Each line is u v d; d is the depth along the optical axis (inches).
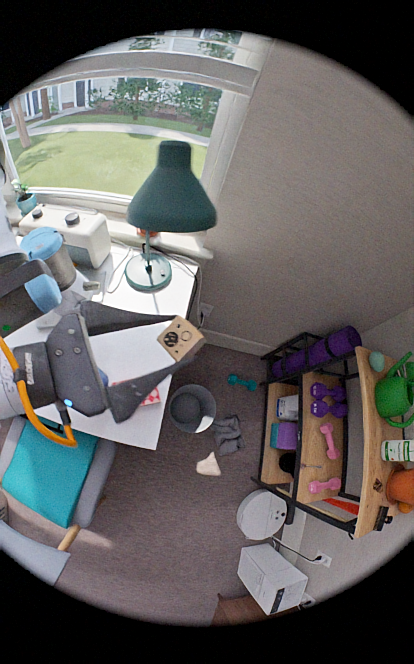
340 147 9.95
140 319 9.02
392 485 13.54
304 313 32.58
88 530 25.29
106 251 20.38
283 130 10.31
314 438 29.41
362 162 10.24
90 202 21.80
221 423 40.68
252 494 35.54
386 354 27.28
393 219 13.41
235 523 32.88
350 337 26.95
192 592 21.62
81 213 16.51
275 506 33.50
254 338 45.47
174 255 23.65
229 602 17.25
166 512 31.61
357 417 29.78
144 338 18.44
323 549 20.81
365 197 12.89
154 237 22.55
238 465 39.67
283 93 7.61
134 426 14.80
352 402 32.23
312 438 29.34
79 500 17.34
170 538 28.75
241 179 15.10
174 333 10.20
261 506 33.14
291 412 38.84
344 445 29.48
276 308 32.93
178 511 32.23
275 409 43.56
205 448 40.04
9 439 17.73
